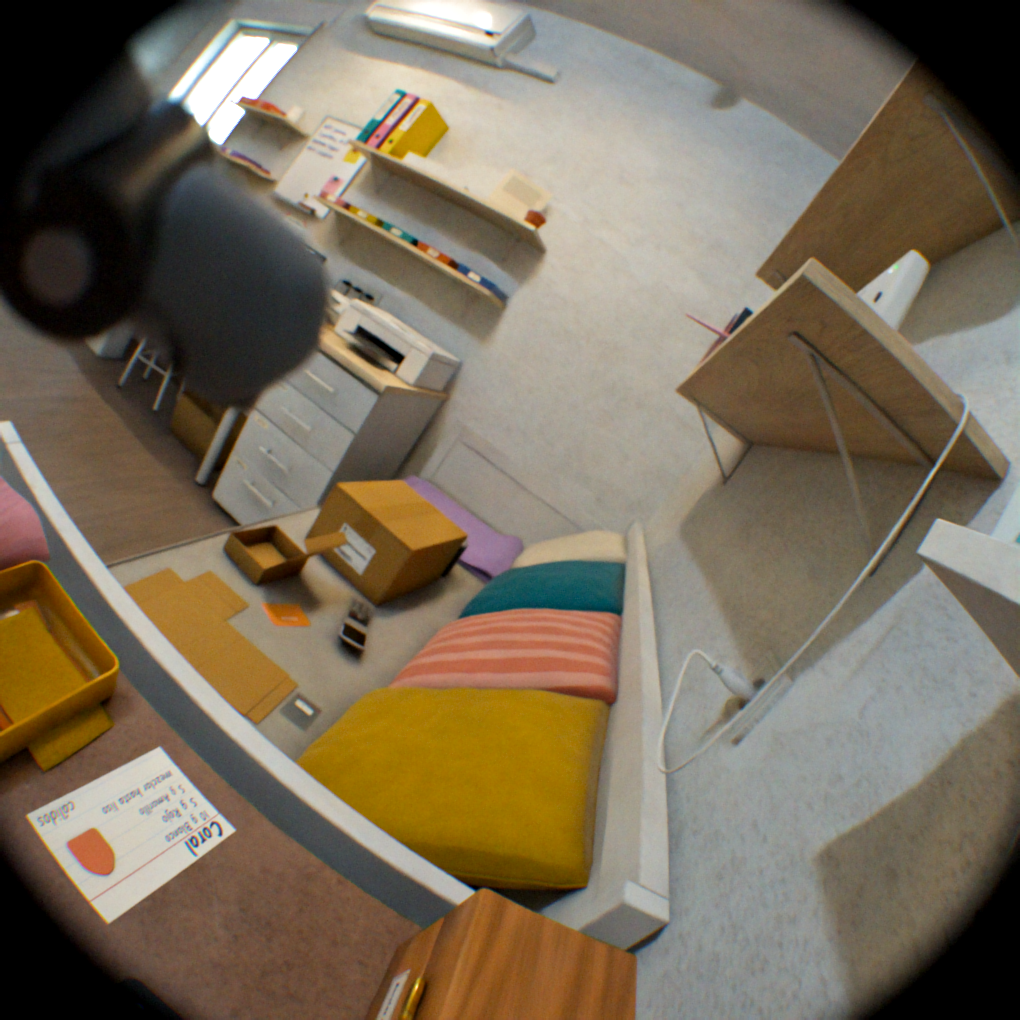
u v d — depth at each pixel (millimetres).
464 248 2229
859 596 463
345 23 2125
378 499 1303
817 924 227
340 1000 210
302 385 1781
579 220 2117
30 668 245
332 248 2343
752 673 561
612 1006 199
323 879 289
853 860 246
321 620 1047
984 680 238
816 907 241
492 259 2214
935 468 320
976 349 443
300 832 393
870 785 284
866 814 267
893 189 597
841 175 676
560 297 2186
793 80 1486
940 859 180
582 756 658
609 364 2190
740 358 680
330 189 2291
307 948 233
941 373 515
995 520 306
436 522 1415
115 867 194
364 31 2118
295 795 386
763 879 310
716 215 1996
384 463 2182
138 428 1963
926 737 262
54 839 176
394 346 1920
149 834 231
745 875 332
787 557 702
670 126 1957
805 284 341
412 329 2209
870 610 429
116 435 1803
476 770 592
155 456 1901
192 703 395
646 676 793
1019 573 124
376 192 2255
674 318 2108
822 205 812
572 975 212
